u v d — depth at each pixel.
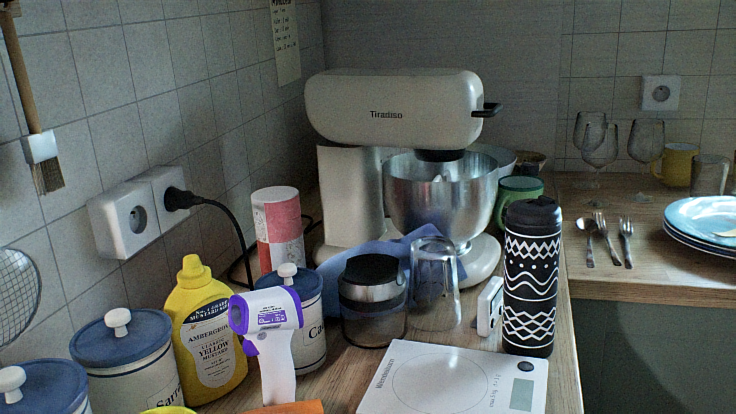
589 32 1.429
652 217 1.238
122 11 0.805
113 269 0.807
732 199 1.190
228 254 1.124
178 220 0.881
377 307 0.809
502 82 1.522
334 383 0.776
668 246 1.105
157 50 0.885
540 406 0.677
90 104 0.753
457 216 0.955
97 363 0.590
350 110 0.989
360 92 0.971
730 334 0.995
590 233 1.179
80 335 0.639
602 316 1.040
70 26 0.715
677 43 1.392
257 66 1.216
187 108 0.969
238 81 1.138
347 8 1.552
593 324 1.050
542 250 0.735
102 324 0.659
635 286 0.985
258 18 1.212
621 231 1.180
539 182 1.173
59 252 0.711
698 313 0.996
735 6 1.337
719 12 1.349
